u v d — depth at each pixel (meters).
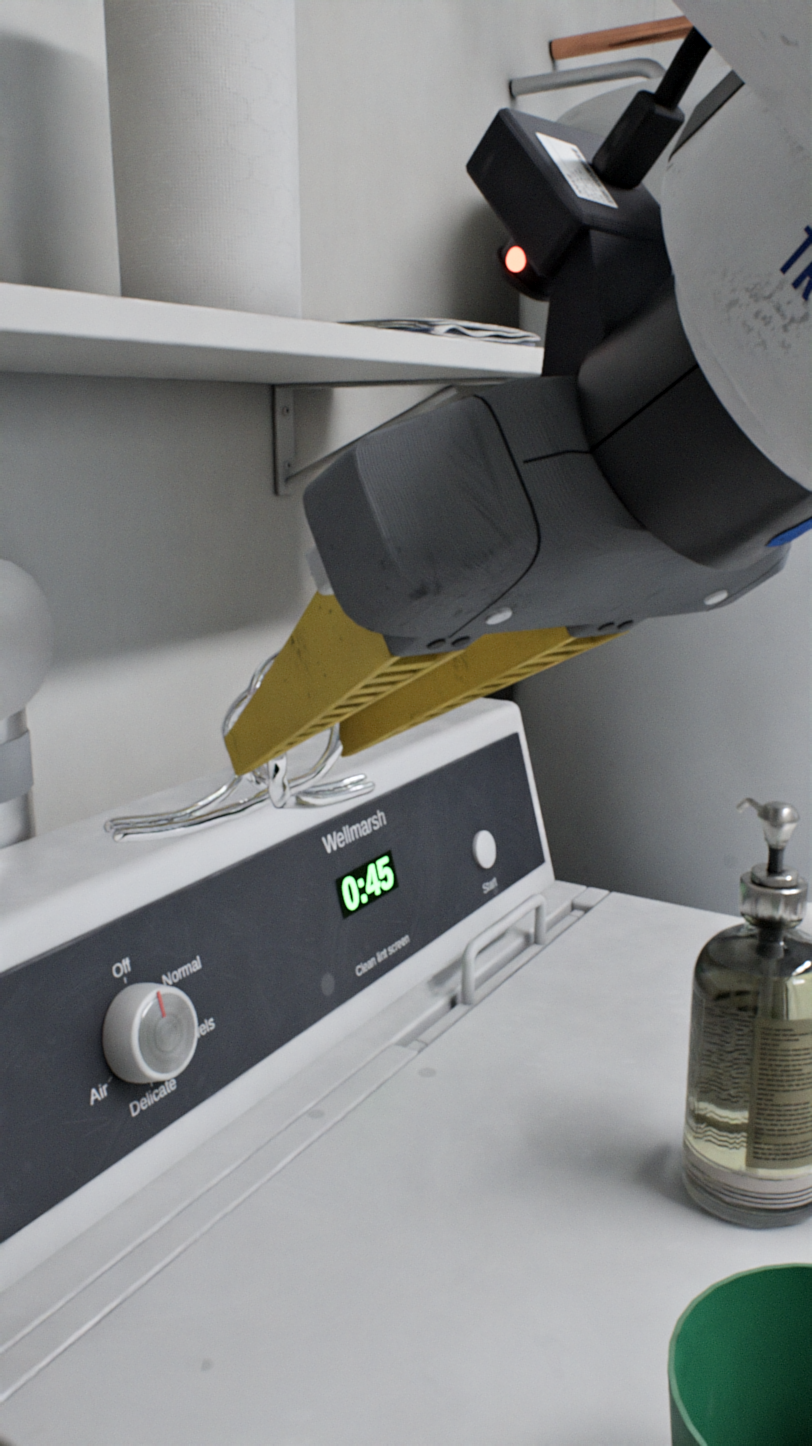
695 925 0.991
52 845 0.708
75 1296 0.571
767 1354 0.443
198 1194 0.647
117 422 0.875
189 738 0.983
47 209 0.799
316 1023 0.789
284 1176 0.661
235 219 0.695
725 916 1.009
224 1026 0.712
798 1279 0.440
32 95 0.778
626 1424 0.495
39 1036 0.604
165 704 0.954
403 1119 0.715
